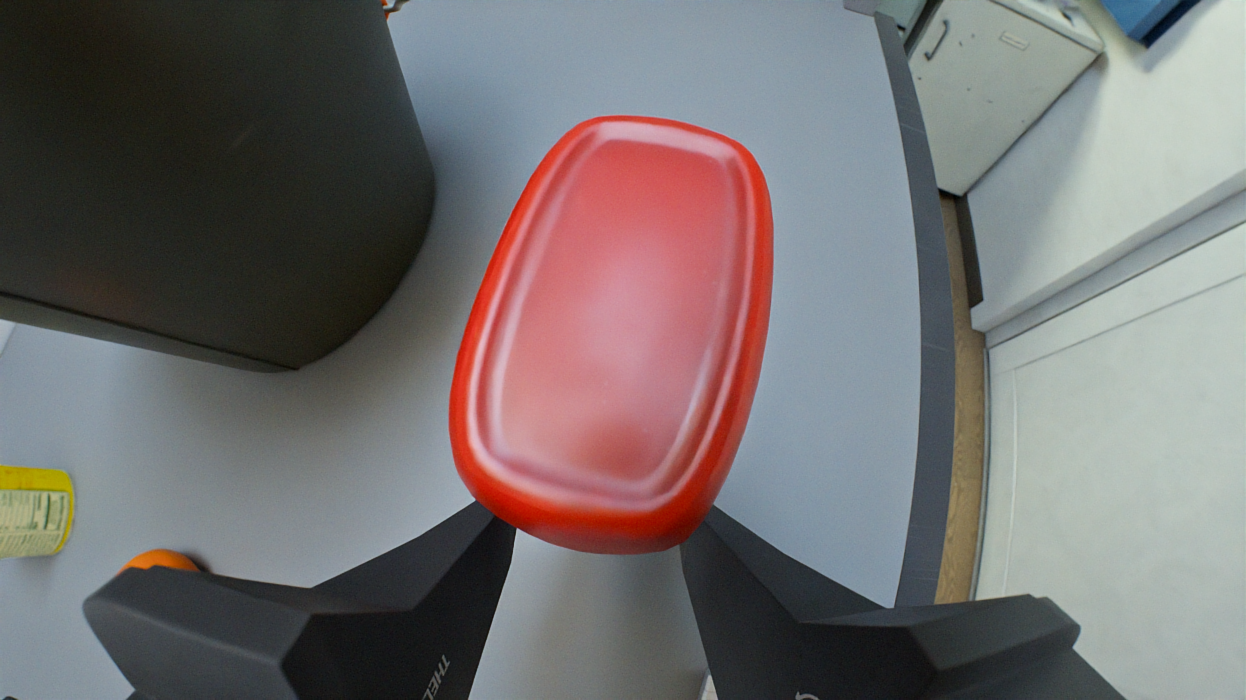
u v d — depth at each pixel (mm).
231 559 196
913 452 216
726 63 309
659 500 55
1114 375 626
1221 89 361
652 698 181
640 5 339
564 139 73
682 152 73
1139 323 575
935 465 216
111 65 55
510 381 61
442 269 252
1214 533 364
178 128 79
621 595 198
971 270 1157
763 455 218
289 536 203
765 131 284
